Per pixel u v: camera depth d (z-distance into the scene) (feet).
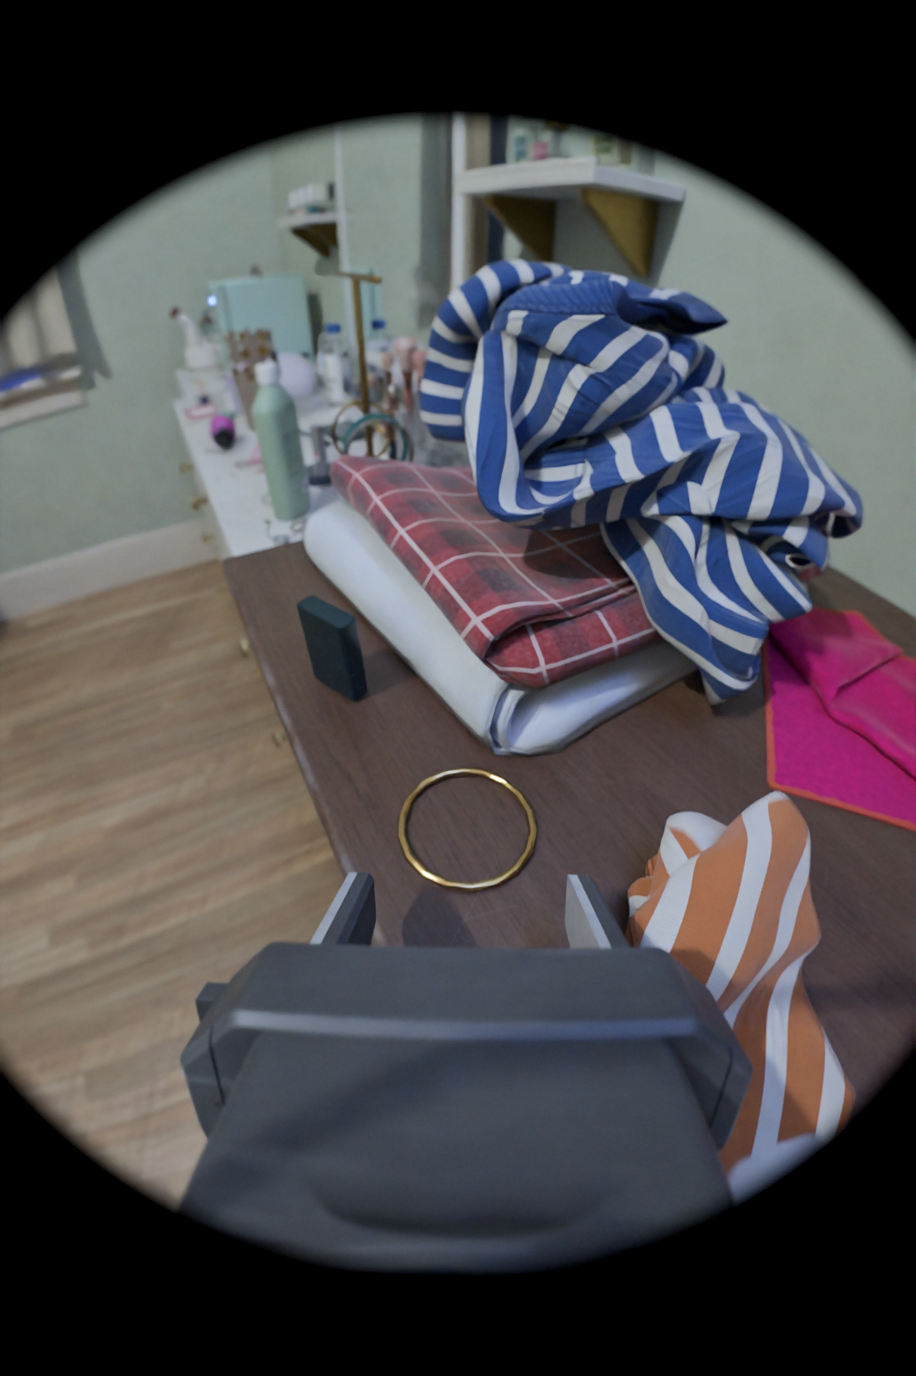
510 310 0.762
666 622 0.819
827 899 0.682
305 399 3.854
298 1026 0.299
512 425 0.810
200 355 4.857
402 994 0.323
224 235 4.690
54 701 4.949
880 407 1.160
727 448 0.708
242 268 4.998
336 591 1.251
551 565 0.962
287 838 3.882
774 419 0.778
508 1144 0.227
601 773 0.853
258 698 4.980
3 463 5.000
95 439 5.377
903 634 1.143
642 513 0.805
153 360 5.175
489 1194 0.201
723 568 0.785
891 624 1.172
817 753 0.873
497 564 0.913
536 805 0.808
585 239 1.774
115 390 5.171
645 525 0.865
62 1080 2.589
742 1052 0.305
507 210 1.746
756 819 0.598
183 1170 2.328
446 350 1.164
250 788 4.213
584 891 0.527
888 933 0.638
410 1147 0.226
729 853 0.561
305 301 4.299
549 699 0.882
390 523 1.011
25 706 4.895
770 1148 0.456
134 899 3.491
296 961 0.353
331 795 0.822
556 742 0.878
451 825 0.782
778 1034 0.547
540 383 0.819
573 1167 0.213
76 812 4.004
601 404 0.782
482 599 0.829
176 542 6.569
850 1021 0.560
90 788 4.183
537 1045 0.289
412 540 0.959
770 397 1.432
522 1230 0.173
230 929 3.366
